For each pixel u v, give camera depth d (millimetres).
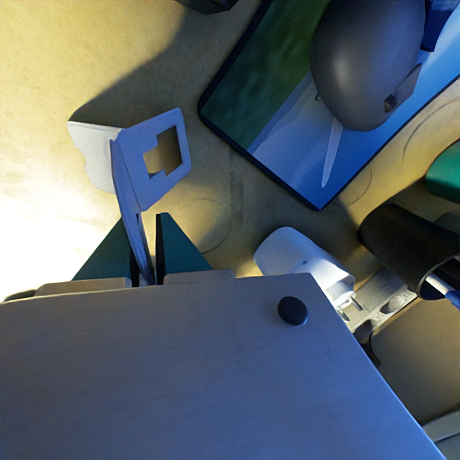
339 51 168
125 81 170
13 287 229
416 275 253
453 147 285
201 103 188
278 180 246
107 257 81
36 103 165
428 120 263
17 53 154
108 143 154
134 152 145
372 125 219
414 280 256
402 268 267
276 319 50
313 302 55
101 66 163
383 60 173
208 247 269
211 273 78
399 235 274
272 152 227
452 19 215
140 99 178
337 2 173
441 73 236
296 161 240
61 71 160
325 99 205
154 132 160
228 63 179
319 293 58
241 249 285
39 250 217
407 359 494
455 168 278
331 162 252
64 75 161
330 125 230
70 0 149
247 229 272
